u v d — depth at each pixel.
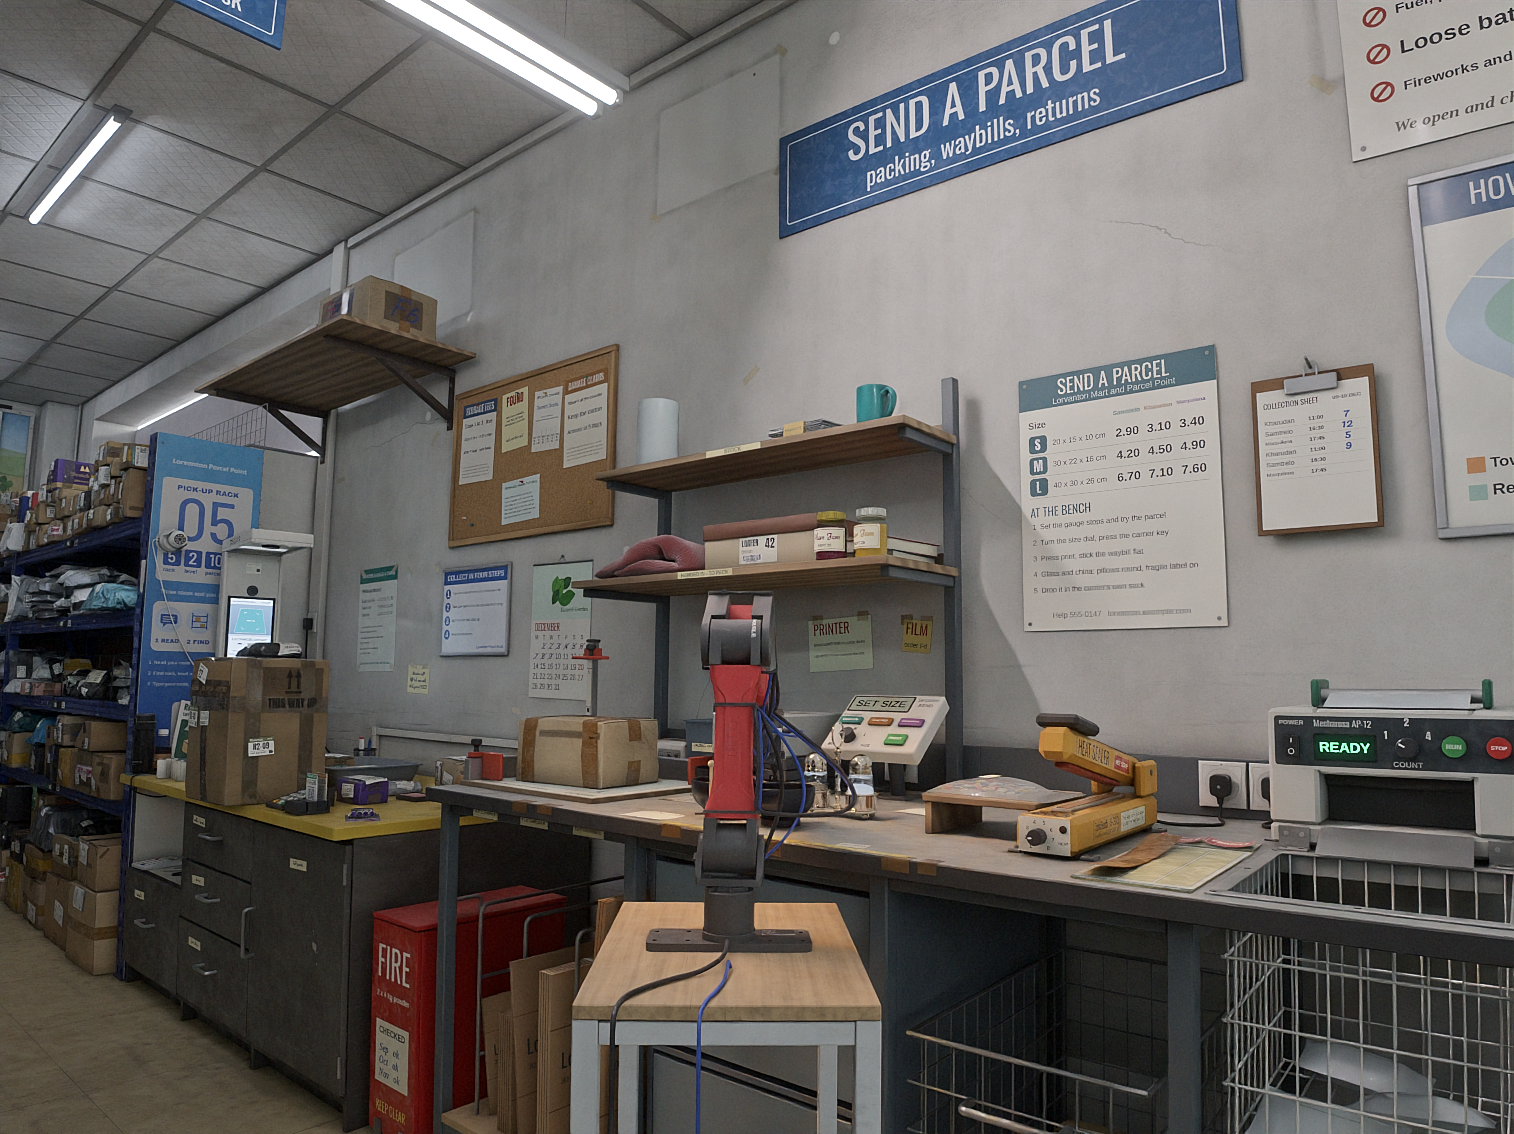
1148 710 1.900
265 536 3.302
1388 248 1.692
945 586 2.127
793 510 2.525
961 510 2.209
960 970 1.636
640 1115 1.716
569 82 2.174
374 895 2.346
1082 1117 1.902
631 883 1.749
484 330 3.536
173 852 3.417
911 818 1.756
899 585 2.298
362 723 3.852
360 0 2.724
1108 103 2.053
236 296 4.951
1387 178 1.700
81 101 3.181
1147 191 1.990
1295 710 1.443
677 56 2.950
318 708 2.794
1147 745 1.895
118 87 3.115
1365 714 1.379
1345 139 1.750
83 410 6.942
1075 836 1.344
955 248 2.280
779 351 2.605
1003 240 2.199
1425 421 1.634
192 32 2.847
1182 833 1.581
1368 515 1.658
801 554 2.109
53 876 3.764
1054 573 2.048
